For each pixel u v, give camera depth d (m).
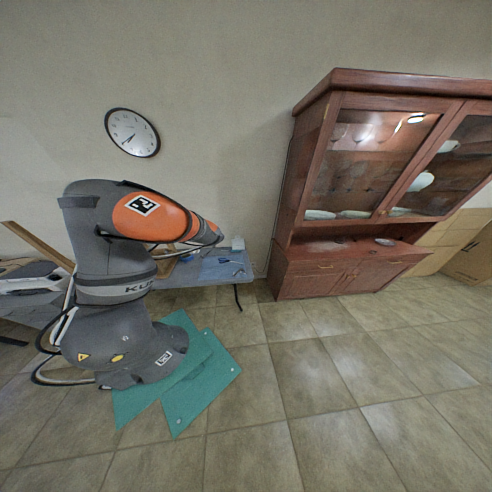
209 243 0.593
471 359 1.074
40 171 0.853
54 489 0.631
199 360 0.564
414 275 1.914
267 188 1.072
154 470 0.671
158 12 0.548
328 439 0.750
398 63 0.705
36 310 0.977
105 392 0.910
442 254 1.721
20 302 0.941
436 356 1.091
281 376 0.982
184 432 0.770
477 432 0.771
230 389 0.923
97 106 0.698
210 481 0.647
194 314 1.413
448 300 1.573
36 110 0.686
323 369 1.018
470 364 1.045
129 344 0.332
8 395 0.897
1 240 1.135
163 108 0.726
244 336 1.223
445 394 0.903
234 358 1.078
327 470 0.672
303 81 0.713
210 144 0.850
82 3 0.521
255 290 1.704
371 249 1.193
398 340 1.195
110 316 0.341
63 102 0.678
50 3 0.515
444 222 1.487
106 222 0.221
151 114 0.737
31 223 1.066
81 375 0.986
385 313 1.426
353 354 1.102
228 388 0.927
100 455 0.707
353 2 0.577
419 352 1.115
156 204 0.227
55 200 0.973
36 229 1.103
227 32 0.594
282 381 0.959
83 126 0.741
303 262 1.066
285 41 0.625
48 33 0.554
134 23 0.558
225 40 0.607
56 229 1.120
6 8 0.513
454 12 0.619
